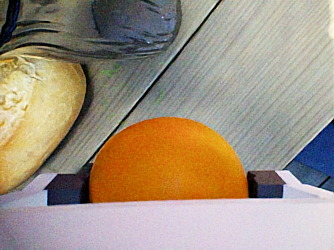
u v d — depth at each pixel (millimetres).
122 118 359
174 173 103
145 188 101
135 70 347
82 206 76
